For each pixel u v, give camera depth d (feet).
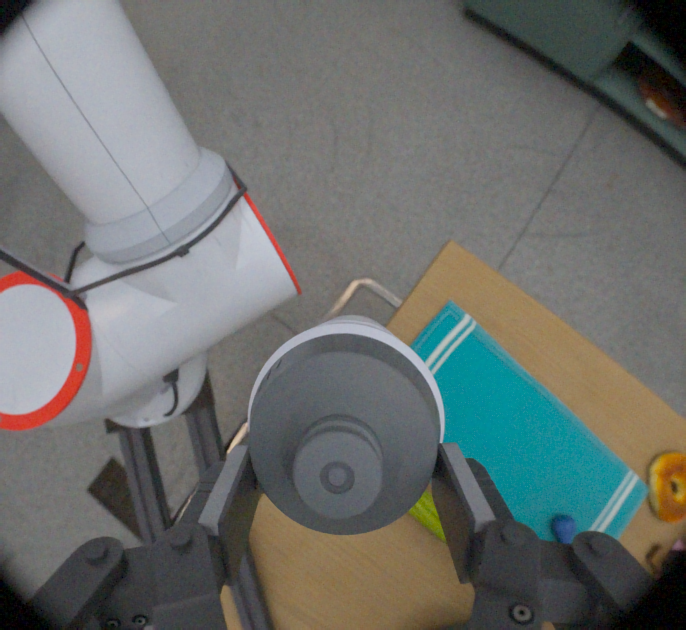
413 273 4.442
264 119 4.832
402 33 5.192
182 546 0.253
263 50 5.075
